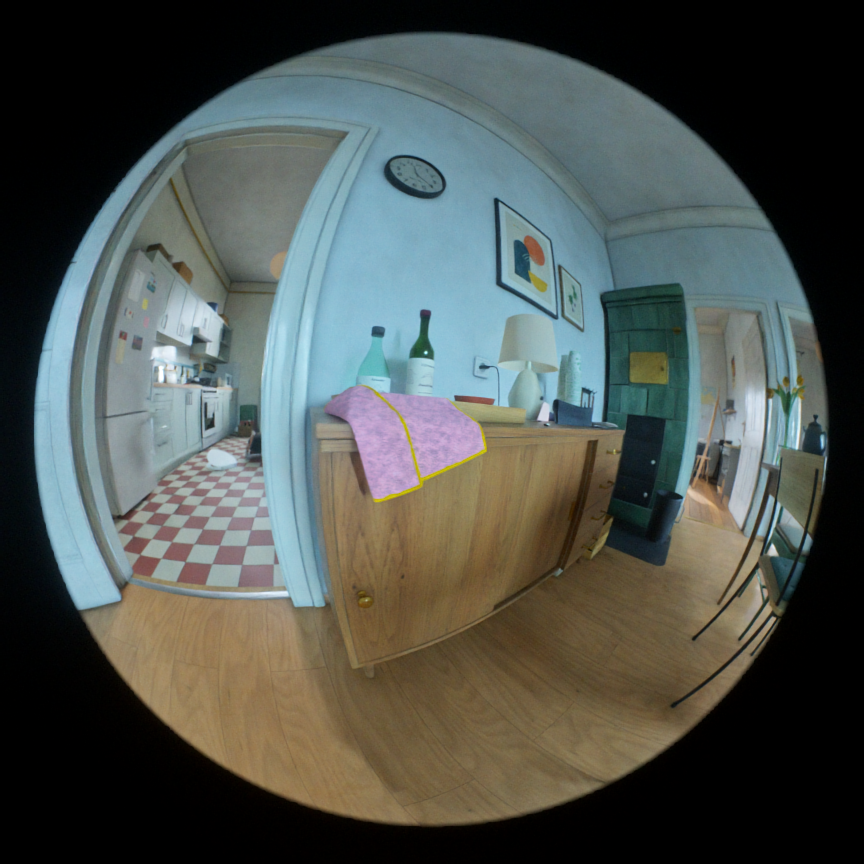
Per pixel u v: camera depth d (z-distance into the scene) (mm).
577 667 409
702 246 715
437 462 349
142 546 472
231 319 3408
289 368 585
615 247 1696
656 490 1173
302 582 666
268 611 579
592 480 754
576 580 895
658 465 1272
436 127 597
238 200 1245
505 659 515
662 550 943
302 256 534
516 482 522
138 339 656
